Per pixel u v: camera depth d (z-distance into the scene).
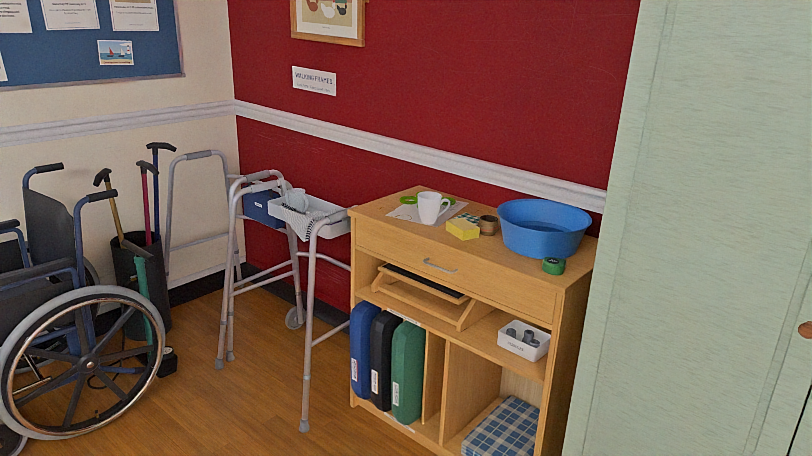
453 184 2.363
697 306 1.366
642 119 1.334
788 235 1.209
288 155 3.013
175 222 3.119
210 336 2.964
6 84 2.372
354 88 2.583
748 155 1.218
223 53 3.069
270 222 3.021
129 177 2.865
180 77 2.926
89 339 2.272
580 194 2.002
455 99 2.249
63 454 2.211
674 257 1.371
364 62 2.504
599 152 1.933
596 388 1.607
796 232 1.199
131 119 2.781
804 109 1.137
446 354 2.058
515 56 2.039
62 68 2.508
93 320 2.395
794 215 1.193
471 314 2.073
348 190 2.784
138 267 2.538
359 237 2.195
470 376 2.225
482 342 1.999
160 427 2.357
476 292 1.893
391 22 2.354
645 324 1.461
